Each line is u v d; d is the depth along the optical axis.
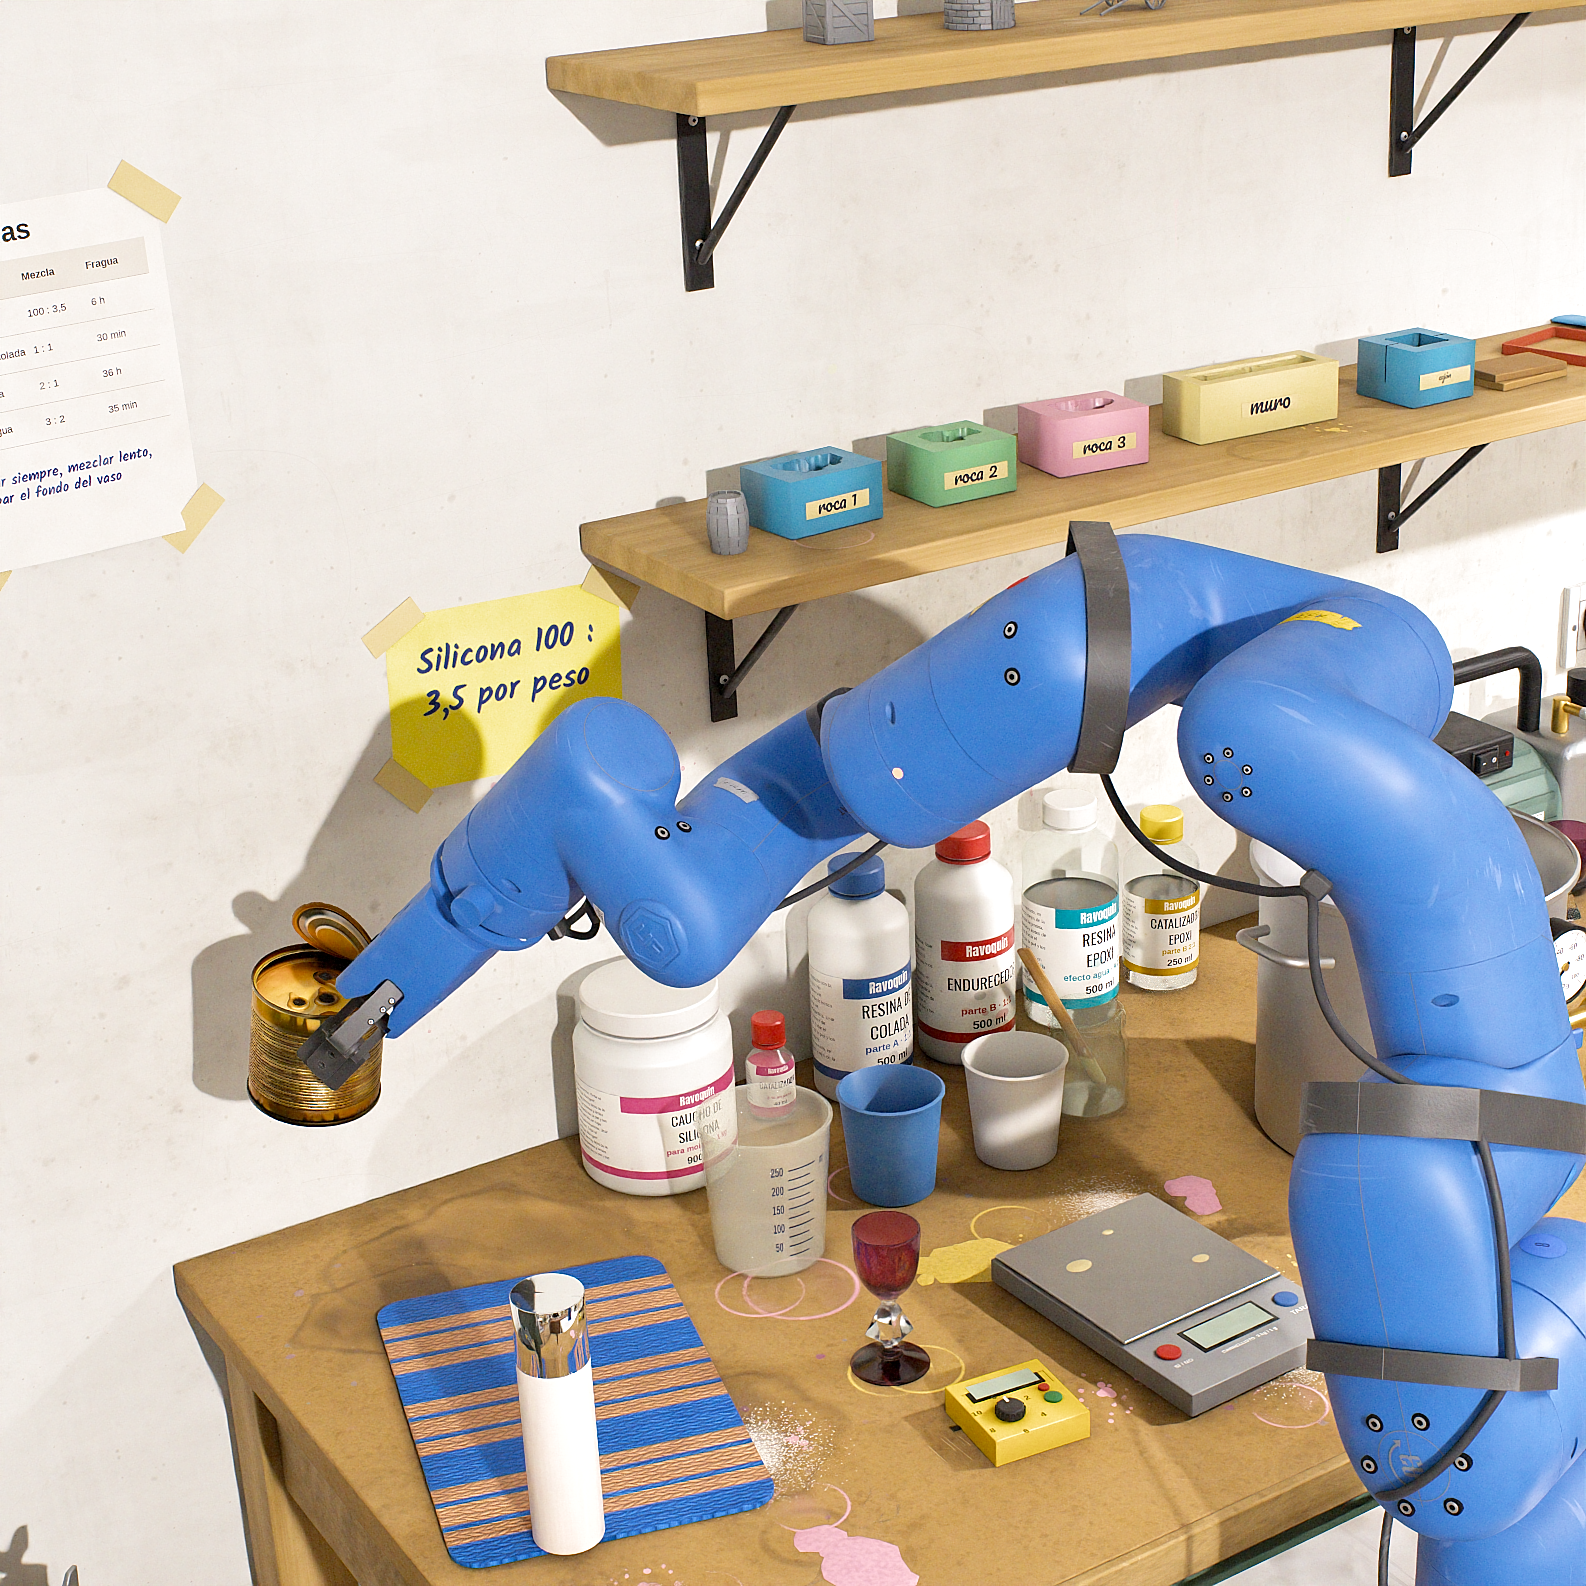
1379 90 2.059
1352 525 2.177
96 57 1.547
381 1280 1.770
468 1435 1.599
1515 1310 1.166
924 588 1.970
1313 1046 1.814
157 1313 1.810
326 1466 1.600
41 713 1.645
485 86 1.678
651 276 1.778
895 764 1.276
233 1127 1.799
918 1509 1.521
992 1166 1.869
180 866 1.724
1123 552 1.273
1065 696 1.217
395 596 1.748
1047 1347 1.664
